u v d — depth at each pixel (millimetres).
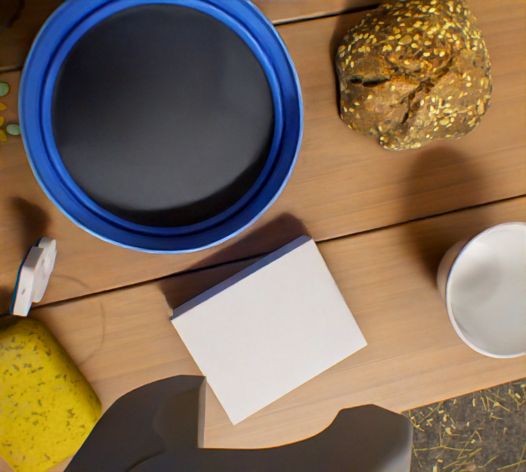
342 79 398
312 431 438
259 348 396
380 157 422
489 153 436
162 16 381
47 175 365
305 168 413
